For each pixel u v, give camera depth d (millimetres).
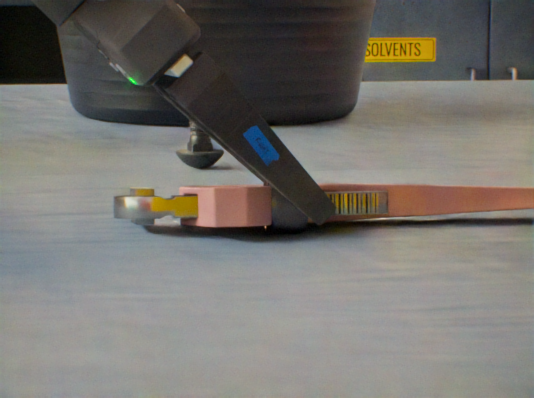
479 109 1481
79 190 910
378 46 2993
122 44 688
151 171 1001
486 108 1493
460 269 666
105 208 840
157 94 1288
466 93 1688
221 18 1263
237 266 672
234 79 1280
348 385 476
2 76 3454
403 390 470
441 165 1037
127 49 687
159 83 781
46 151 1114
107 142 1176
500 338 538
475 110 1470
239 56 1275
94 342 531
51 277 646
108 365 500
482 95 1659
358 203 751
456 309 585
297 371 493
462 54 3022
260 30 1273
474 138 1212
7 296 607
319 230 768
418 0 2993
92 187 924
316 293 615
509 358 510
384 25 2990
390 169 1014
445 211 784
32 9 3444
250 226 729
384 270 663
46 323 560
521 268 669
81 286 627
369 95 1655
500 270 664
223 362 504
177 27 688
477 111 1459
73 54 1339
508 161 1060
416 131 1267
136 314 575
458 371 493
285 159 722
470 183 946
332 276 650
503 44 3032
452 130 1276
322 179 963
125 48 687
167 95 782
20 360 506
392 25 2992
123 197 744
